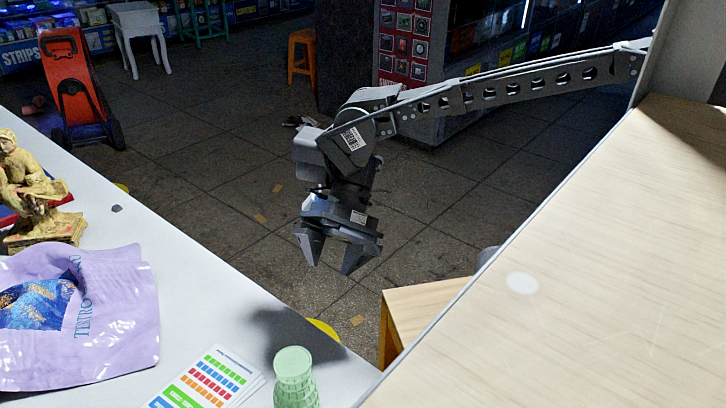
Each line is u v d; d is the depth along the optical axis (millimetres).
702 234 189
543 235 187
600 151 247
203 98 4085
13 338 697
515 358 138
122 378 701
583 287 163
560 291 161
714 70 296
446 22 2800
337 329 2002
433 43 2915
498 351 140
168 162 3156
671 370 136
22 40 4308
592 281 166
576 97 4233
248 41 5545
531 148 3402
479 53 3276
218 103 3999
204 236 2509
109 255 916
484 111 3672
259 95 4161
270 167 3121
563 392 129
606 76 518
